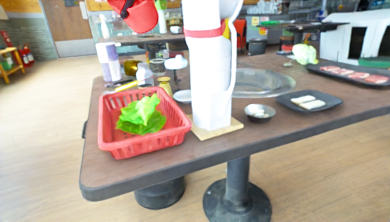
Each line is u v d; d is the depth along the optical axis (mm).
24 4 4867
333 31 3671
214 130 500
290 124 535
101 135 420
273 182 1314
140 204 1193
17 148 1787
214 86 461
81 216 1154
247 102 671
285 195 1220
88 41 5632
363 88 736
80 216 1154
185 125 441
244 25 5238
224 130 501
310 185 1279
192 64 466
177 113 515
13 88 3328
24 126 2144
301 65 1053
